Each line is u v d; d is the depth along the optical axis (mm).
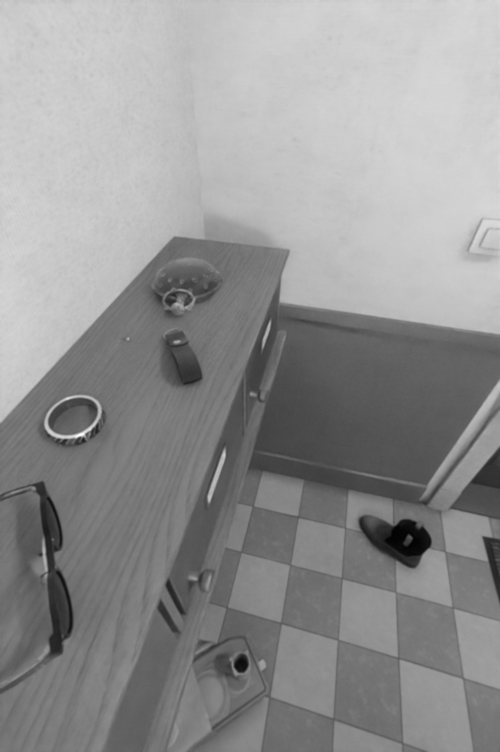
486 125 709
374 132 758
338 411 1358
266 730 1108
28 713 259
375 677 1197
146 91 620
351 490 1671
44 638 289
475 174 766
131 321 589
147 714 385
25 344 460
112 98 539
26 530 349
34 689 267
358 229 899
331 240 934
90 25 476
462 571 1427
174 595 424
